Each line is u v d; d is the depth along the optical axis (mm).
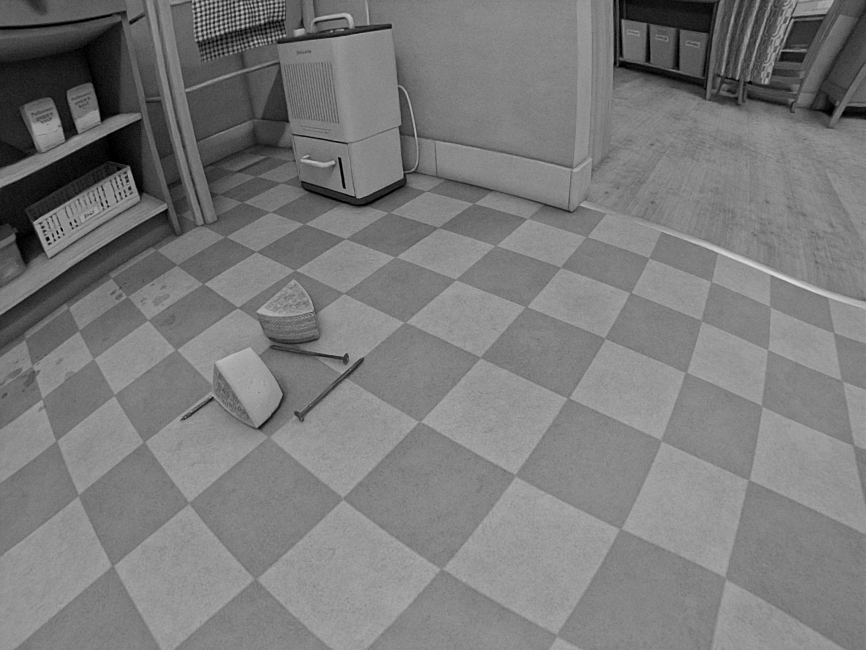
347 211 1255
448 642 405
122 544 500
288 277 1012
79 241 1079
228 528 536
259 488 589
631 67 3607
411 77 1262
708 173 1386
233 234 1218
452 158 1321
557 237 1056
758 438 545
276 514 555
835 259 905
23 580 448
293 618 435
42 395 748
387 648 404
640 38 3139
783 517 440
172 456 634
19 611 419
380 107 1151
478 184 1312
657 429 602
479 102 1169
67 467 604
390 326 848
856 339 670
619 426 618
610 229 1074
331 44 980
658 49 3090
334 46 981
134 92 984
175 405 722
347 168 1196
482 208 1203
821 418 545
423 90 1263
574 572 455
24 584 444
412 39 1178
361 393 722
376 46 1050
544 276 934
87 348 867
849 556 395
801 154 1656
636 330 777
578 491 545
